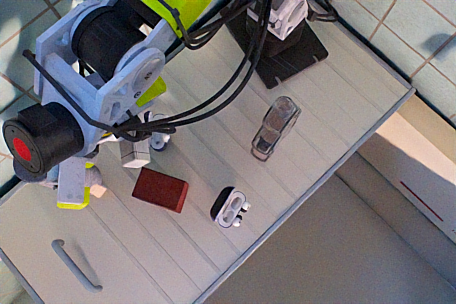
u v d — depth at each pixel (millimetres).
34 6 460
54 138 355
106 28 343
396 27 666
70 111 371
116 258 668
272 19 605
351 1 706
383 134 821
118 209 686
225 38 755
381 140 844
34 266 667
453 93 674
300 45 735
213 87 733
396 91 723
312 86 730
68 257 637
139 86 362
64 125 363
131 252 669
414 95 738
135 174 699
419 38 643
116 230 678
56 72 354
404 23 645
